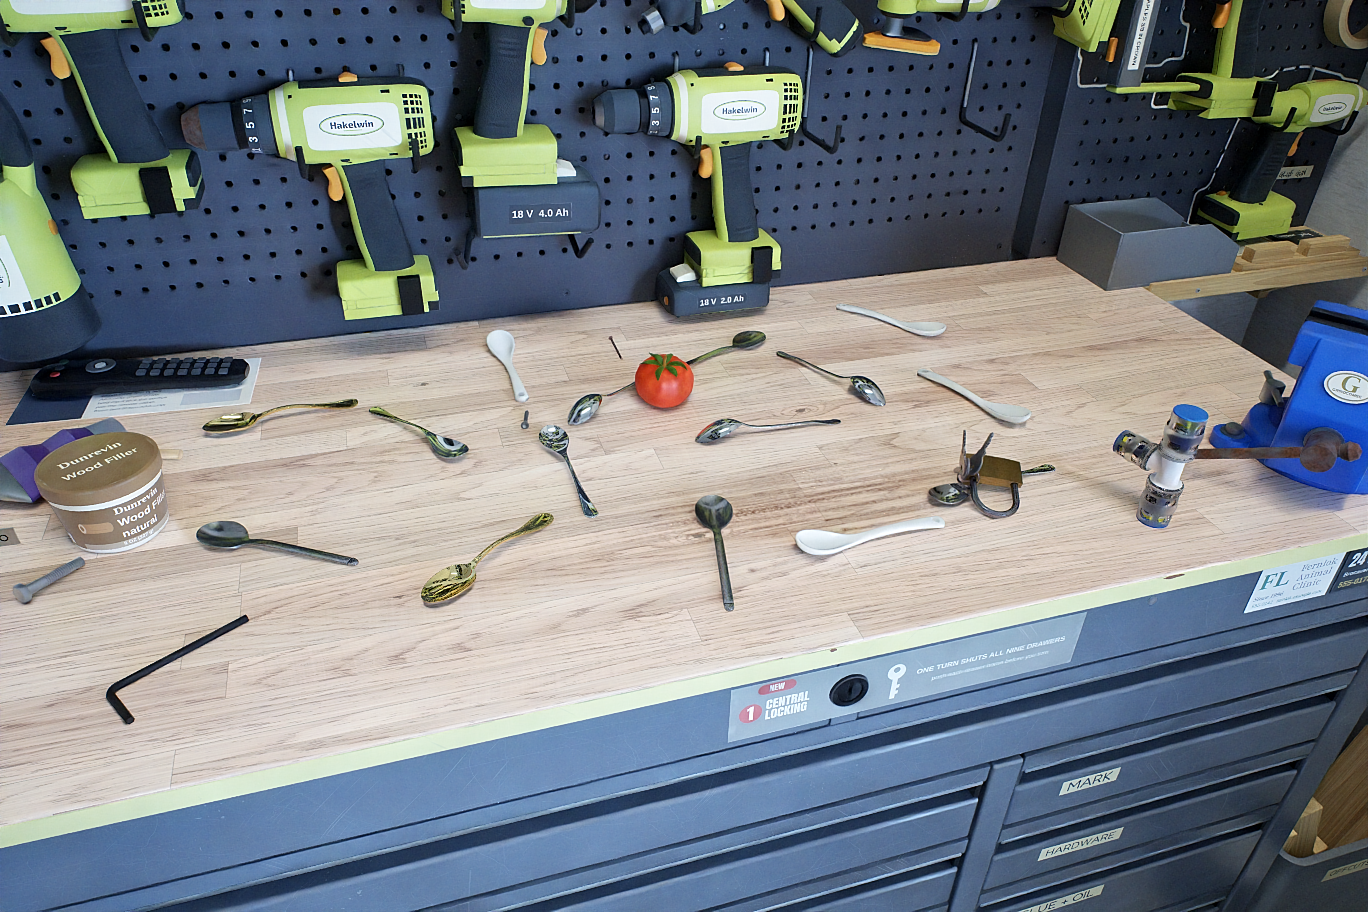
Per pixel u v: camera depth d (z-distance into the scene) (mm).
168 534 792
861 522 825
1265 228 1310
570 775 705
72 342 922
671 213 1125
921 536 811
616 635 708
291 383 996
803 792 806
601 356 1058
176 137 933
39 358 911
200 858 640
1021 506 849
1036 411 982
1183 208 1343
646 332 1107
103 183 865
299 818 647
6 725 629
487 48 923
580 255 1075
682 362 962
